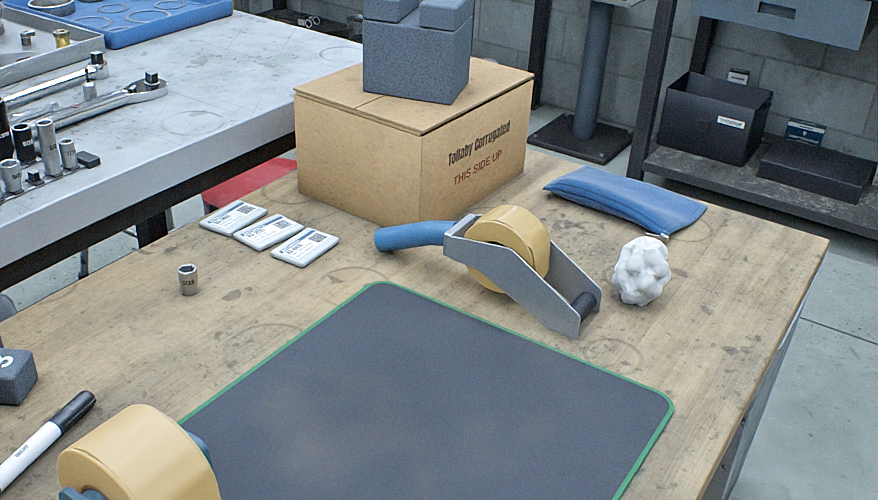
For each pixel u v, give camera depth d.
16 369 0.784
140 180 1.019
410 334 0.917
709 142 2.955
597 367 0.889
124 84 1.223
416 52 1.060
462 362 0.882
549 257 0.971
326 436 0.779
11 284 0.937
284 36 1.449
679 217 1.170
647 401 0.848
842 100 3.068
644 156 2.935
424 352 0.892
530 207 1.190
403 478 0.741
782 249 1.131
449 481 0.742
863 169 2.828
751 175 2.888
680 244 1.126
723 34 3.196
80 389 0.818
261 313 0.941
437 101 1.085
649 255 0.958
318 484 0.730
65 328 0.897
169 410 0.802
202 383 0.837
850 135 3.105
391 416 0.807
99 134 1.075
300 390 0.831
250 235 1.065
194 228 1.087
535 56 3.559
